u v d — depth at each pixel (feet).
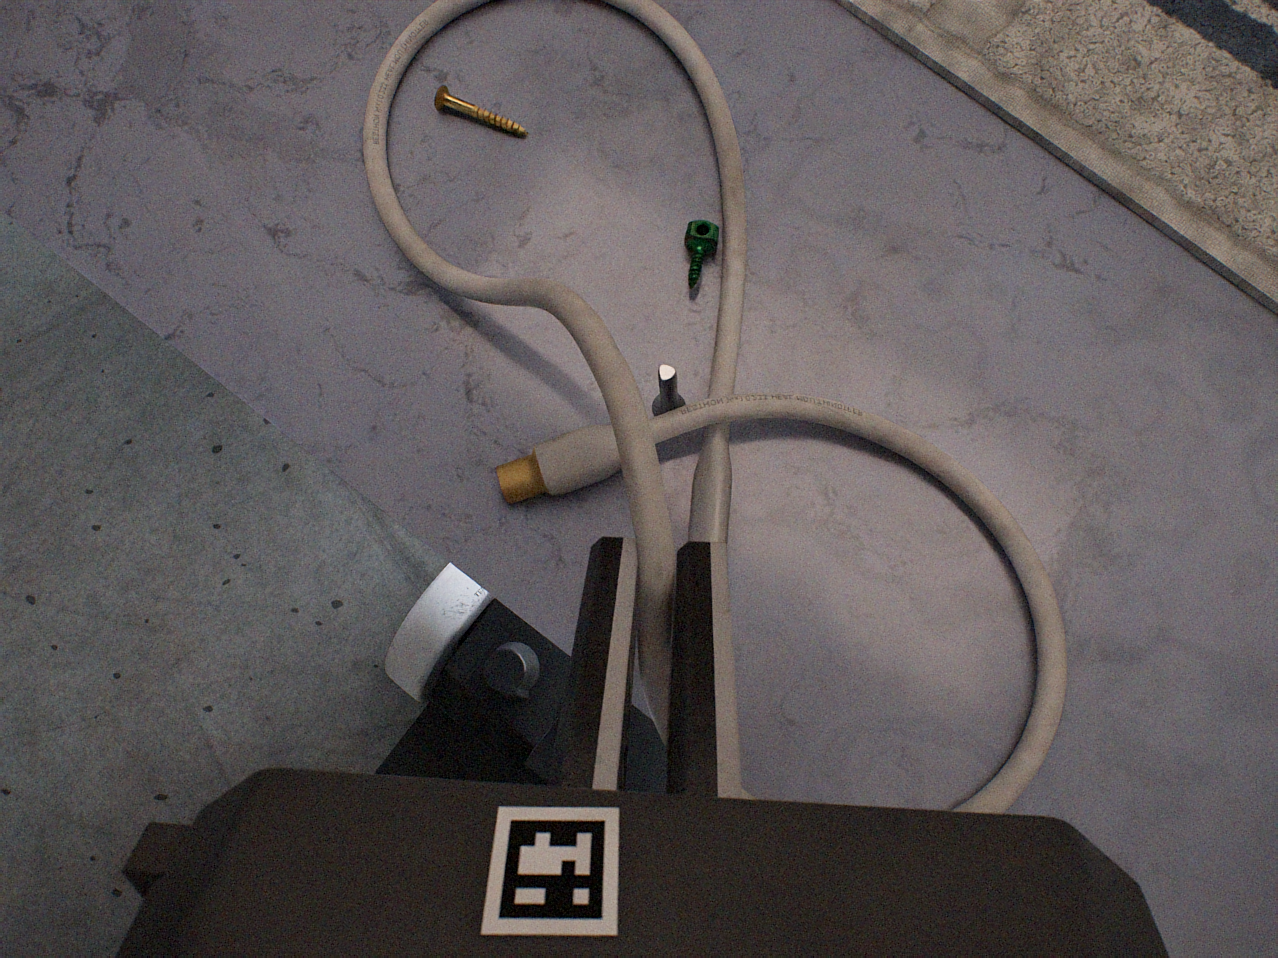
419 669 2.415
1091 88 0.753
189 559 3.143
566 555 0.706
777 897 0.262
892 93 0.778
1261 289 0.704
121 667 3.072
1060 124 0.748
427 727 2.413
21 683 3.083
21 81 0.844
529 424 0.732
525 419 0.734
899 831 0.280
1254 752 0.640
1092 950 0.250
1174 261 0.727
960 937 0.253
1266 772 0.637
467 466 0.728
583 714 0.364
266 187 0.799
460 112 0.803
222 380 0.759
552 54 0.810
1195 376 0.705
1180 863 0.627
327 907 0.257
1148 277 0.725
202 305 0.777
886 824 0.282
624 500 0.713
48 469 3.255
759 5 0.807
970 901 0.262
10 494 3.243
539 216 0.774
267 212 0.793
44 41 0.852
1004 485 0.695
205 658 3.060
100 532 3.187
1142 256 0.730
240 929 0.251
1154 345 0.712
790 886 0.265
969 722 0.658
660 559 0.456
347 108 0.812
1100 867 0.286
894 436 0.680
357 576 3.089
